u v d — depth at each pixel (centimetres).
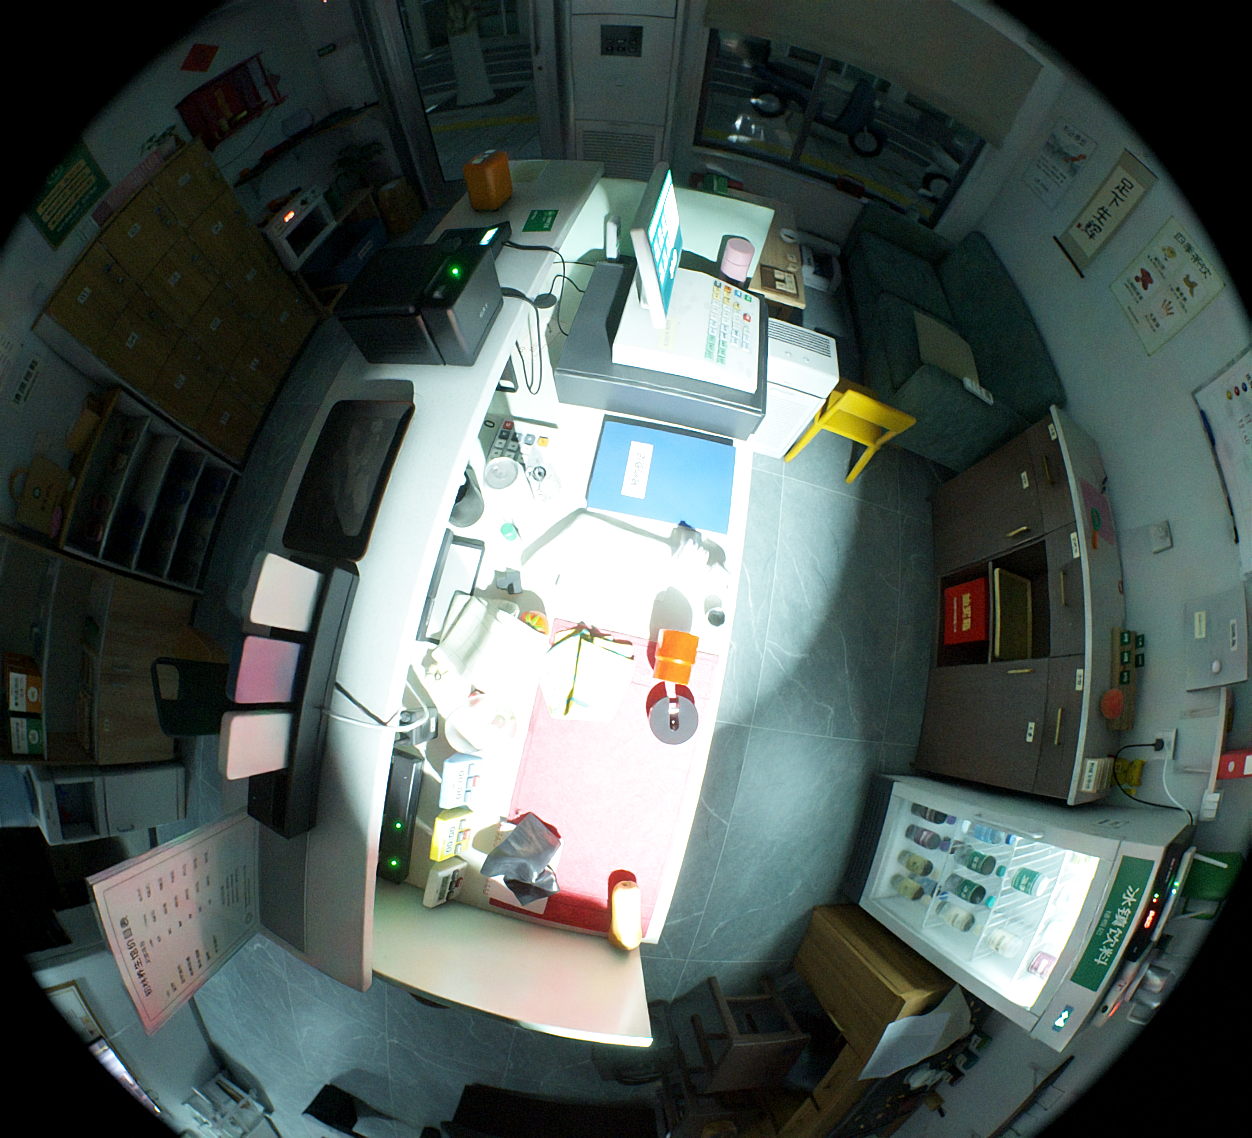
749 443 79.3
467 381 48.7
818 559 153.5
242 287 112.7
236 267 103.3
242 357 131.7
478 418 48.9
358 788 38.5
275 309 139.1
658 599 72.3
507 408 80.3
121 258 43.0
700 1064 105.7
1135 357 47.1
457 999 35.7
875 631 147.8
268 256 117.6
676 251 60.2
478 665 64.9
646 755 67.0
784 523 156.3
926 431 132.8
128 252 44.7
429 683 66.5
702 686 69.4
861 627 148.1
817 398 119.4
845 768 136.9
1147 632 52.9
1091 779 51.0
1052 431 80.8
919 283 142.3
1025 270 94.6
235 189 89.8
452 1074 100.6
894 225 140.9
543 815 64.6
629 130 125.3
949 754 113.5
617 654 69.3
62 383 49.6
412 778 61.2
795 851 130.4
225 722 25.6
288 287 140.5
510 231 54.7
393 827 59.2
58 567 60.1
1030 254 87.1
